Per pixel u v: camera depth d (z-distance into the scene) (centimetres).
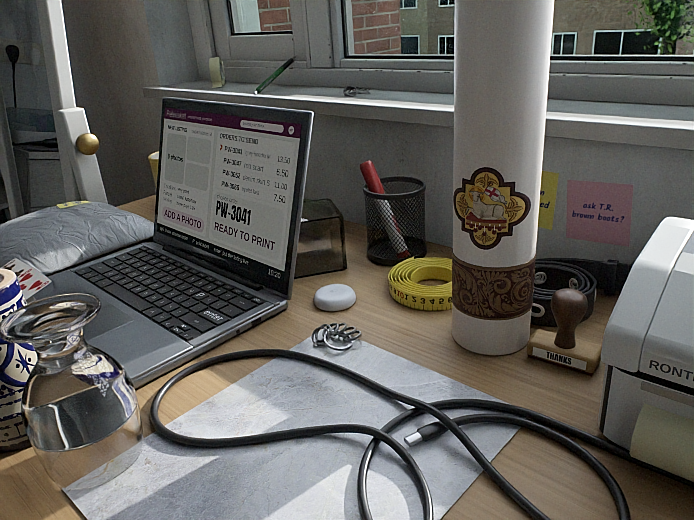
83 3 133.6
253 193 68.1
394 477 41.3
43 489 42.9
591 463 40.8
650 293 39.8
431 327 59.9
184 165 78.0
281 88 105.6
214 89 111.3
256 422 47.9
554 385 49.8
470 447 42.0
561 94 75.6
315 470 42.5
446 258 70.7
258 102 98.6
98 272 75.4
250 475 42.5
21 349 46.0
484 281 51.3
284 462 43.5
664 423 37.7
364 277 71.9
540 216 72.8
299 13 104.3
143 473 43.5
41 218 87.2
